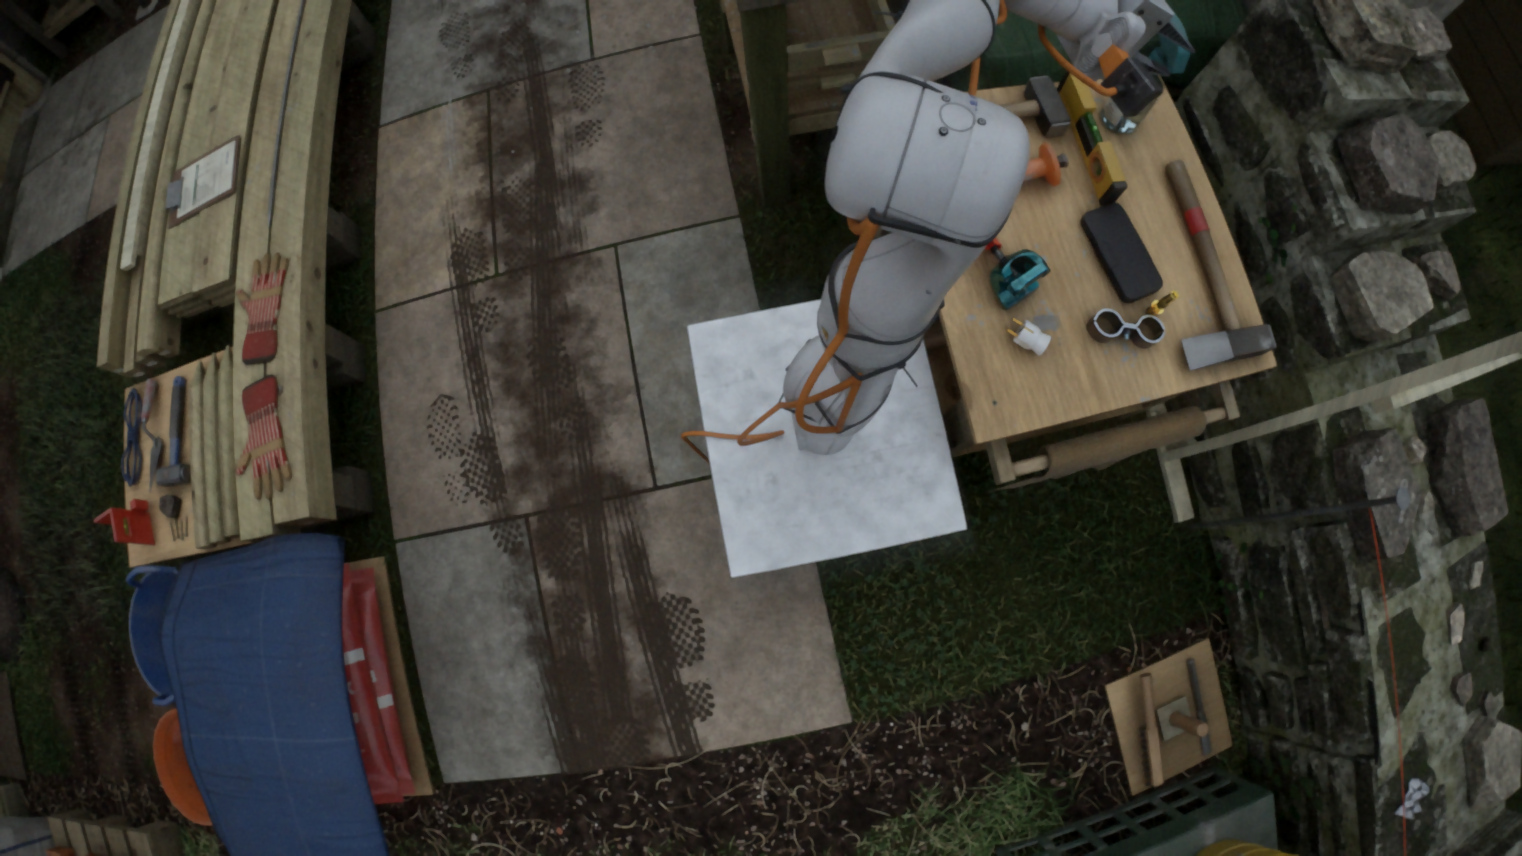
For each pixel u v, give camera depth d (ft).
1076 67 2.052
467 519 4.745
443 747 4.406
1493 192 5.438
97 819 4.054
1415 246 3.222
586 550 4.714
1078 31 1.987
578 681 4.522
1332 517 3.392
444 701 4.478
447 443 4.856
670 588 4.667
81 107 5.736
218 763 3.110
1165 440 3.312
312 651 3.367
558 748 4.423
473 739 4.426
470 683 4.511
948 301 3.272
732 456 3.497
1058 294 3.283
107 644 4.433
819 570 4.700
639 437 4.868
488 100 5.453
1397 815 2.866
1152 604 4.629
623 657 4.560
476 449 4.844
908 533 3.421
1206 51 4.070
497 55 5.556
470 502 4.770
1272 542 3.976
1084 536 4.714
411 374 4.962
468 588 4.650
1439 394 3.410
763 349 3.606
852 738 4.462
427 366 4.974
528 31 5.613
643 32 5.581
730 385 3.569
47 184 5.511
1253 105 3.300
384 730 4.033
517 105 5.442
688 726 4.468
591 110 5.417
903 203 1.205
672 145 5.338
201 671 3.221
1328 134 2.956
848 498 3.456
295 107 4.485
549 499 4.777
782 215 5.192
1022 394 3.183
